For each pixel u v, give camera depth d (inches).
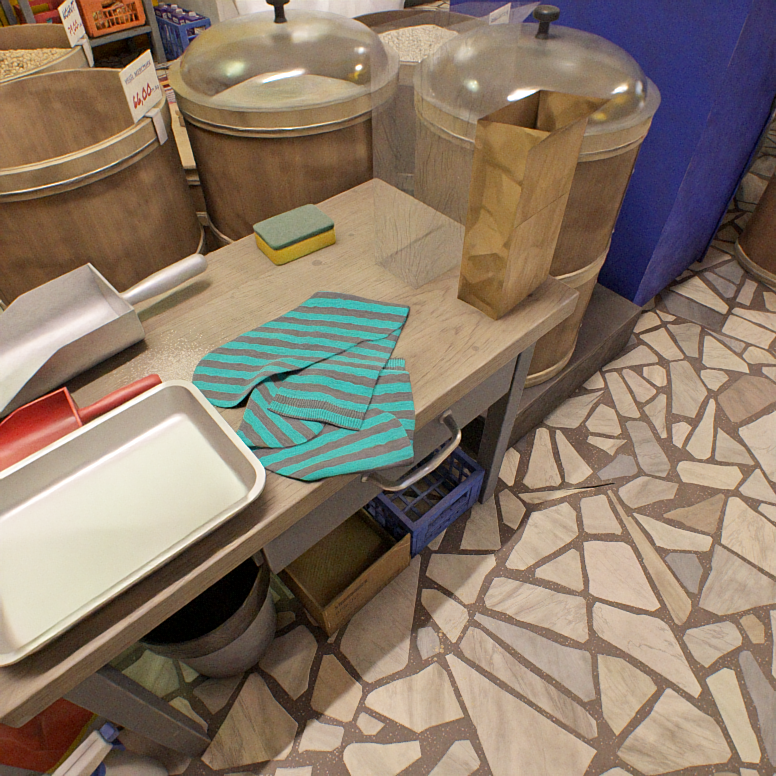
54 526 18.83
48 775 30.49
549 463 44.90
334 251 29.35
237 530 18.87
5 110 34.28
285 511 19.49
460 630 36.32
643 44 39.34
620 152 29.75
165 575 17.80
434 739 32.15
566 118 22.16
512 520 41.58
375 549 39.92
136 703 22.60
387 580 37.65
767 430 47.01
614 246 50.55
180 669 34.63
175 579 17.72
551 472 44.34
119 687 20.97
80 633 16.53
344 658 35.19
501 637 36.00
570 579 38.55
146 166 30.20
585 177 30.16
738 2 33.51
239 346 24.46
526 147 19.50
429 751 31.73
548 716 32.90
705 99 38.21
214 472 20.32
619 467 44.62
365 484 25.63
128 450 20.94
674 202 44.12
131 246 31.66
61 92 35.42
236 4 55.28
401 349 24.56
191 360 24.13
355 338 24.74
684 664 34.69
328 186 34.13
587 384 50.49
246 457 19.19
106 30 93.66
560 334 40.43
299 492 19.86
